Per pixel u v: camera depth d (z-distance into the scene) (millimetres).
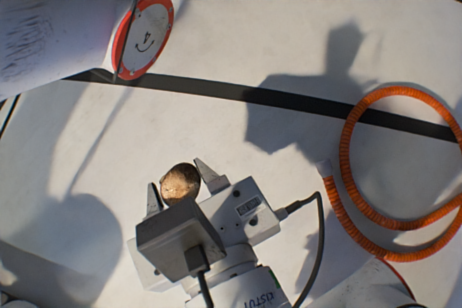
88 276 407
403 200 421
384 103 444
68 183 428
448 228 413
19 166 432
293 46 458
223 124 440
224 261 211
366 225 416
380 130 437
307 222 418
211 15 467
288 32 461
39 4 132
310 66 452
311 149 434
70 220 419
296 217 420
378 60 454
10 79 129
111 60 208
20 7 120
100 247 414
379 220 401
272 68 452
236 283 196
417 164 429
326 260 410
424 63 455
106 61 211
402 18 468
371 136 436
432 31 465
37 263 408
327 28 463
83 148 436
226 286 195
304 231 416
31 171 431
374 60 454
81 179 429
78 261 410
